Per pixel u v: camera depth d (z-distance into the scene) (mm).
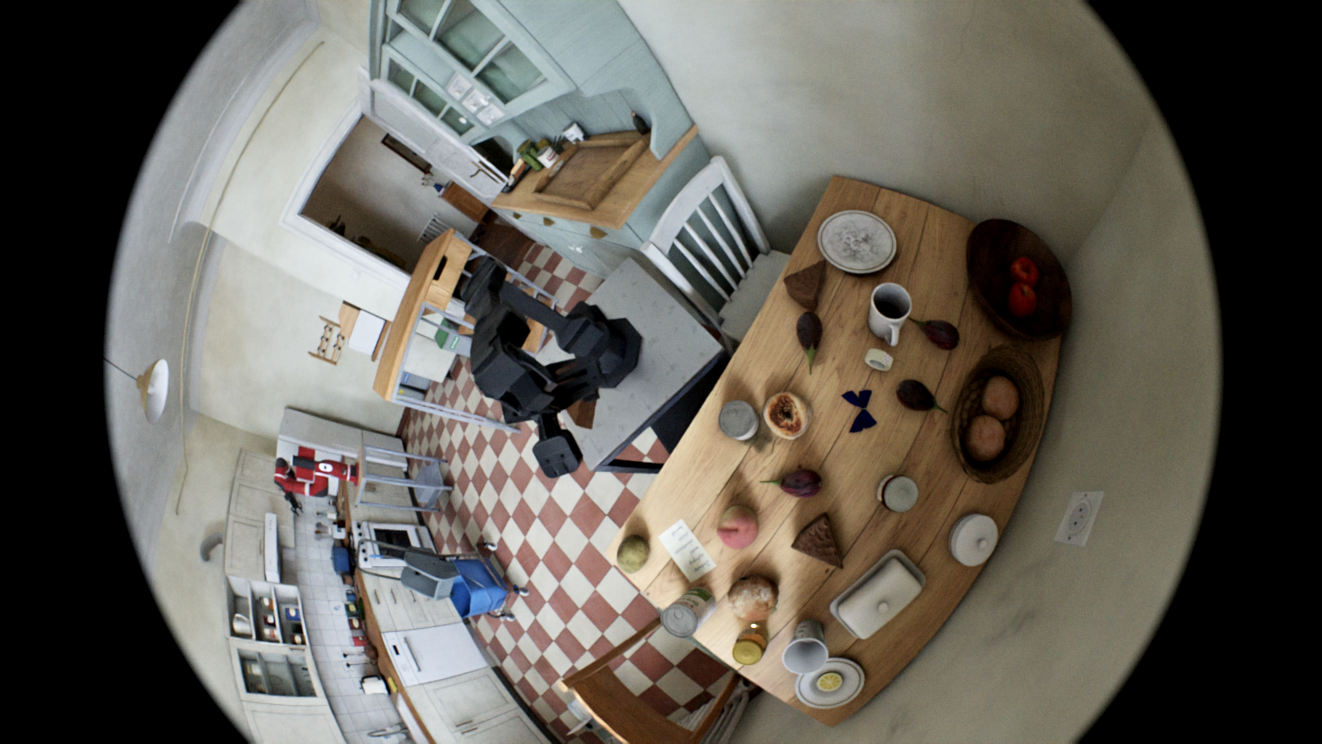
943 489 414
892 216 607
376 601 1271
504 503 1945
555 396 377
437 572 1323
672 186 954
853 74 421
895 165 580
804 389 610
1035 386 314
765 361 668
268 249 954
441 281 1473
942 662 241
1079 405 228
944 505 403
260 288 1300
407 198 2938
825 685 363
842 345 596
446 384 2869
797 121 659
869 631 350
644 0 448
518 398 320
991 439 356
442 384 2924
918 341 517
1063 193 226
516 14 351
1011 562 253
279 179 805
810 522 510
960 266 495
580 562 1536
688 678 1059
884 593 367
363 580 1329
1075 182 178
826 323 626
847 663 361
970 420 417
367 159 2238
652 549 647
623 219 868
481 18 491
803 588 480
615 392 834
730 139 882
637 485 1534
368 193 2481
